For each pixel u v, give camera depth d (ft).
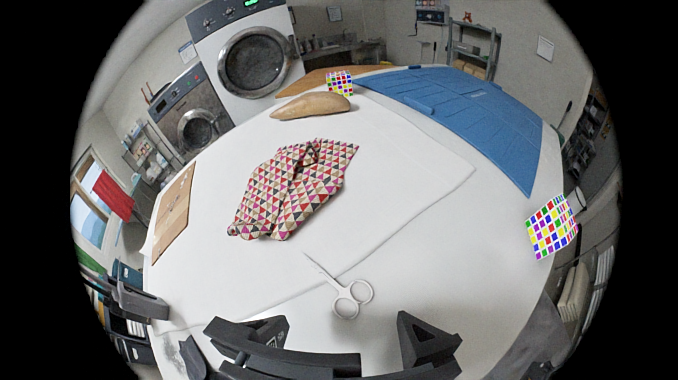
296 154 0.771
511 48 1.897
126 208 1.572
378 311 0.405
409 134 0.839
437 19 3.423
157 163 4.567
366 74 1.659
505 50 2.204
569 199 1.616
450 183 0.618
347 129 0.941
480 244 0.450
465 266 0.424
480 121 0.845
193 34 1.322
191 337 0.299
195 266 0.543
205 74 2.735
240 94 3.469
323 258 0.528
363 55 5.956
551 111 1.781
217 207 0.749
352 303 0.432
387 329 0.365
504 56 2.438
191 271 0.526
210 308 0.418
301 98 0.999
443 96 1.094
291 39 3.068
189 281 0.492
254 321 0.242
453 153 0.715
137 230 2.708
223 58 2.410
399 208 0.594
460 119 0.868
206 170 1.016
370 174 0.711
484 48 2.979
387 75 1.502
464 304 0.350
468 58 3.996
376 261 0.501
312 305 0.440
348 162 0.765
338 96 0.982
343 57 6.307
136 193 3.128
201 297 0.446
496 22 1.561
